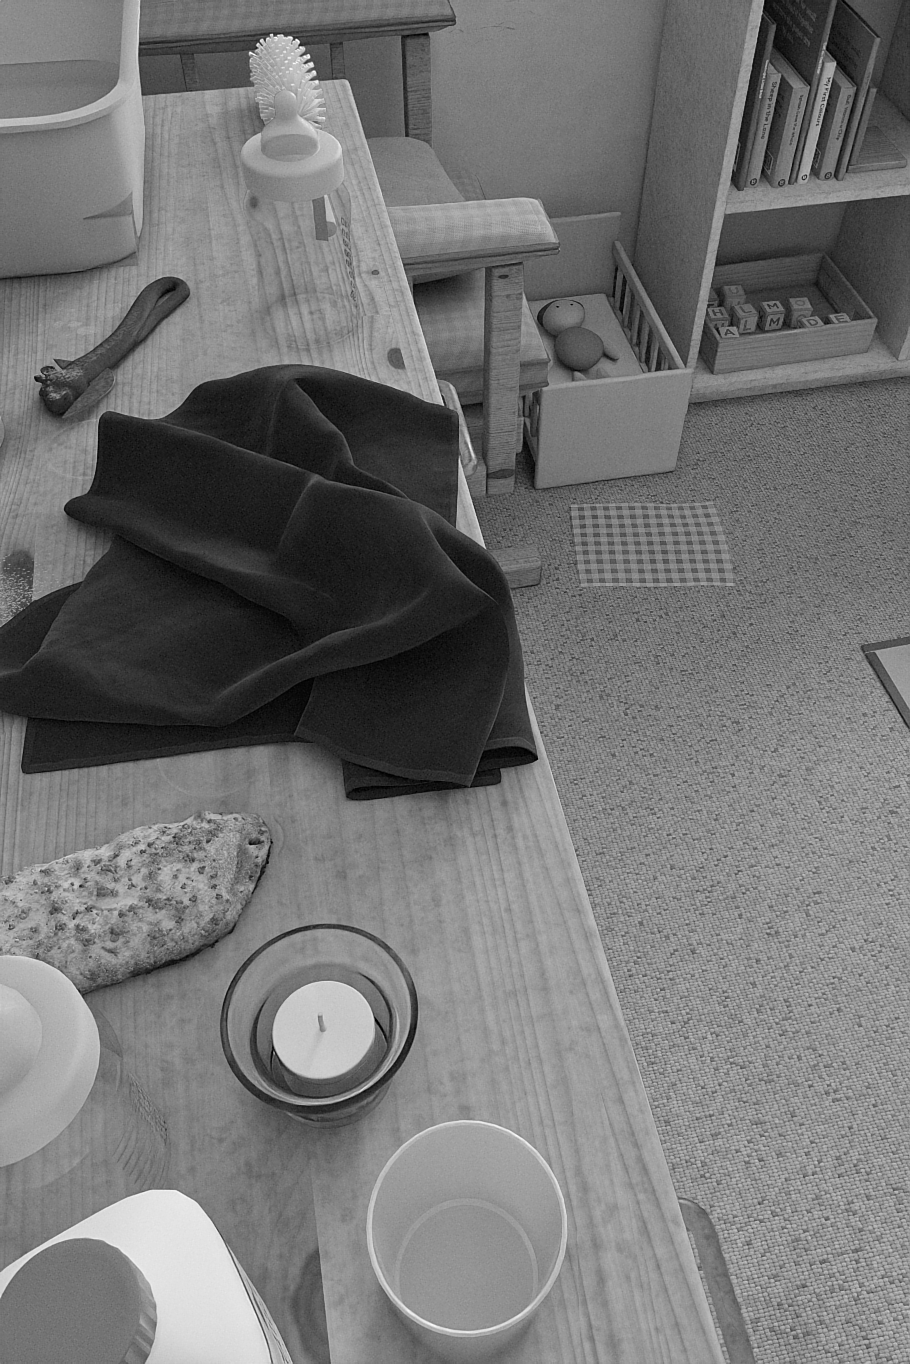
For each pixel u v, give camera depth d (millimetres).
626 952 1420
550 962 487
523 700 564
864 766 1597
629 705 1664
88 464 689
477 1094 452
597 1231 421
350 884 511
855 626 1761
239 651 585
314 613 584
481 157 2008
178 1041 466
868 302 2156
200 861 495
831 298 2186
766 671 1704
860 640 1743
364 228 857
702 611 1780
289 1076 428
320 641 543
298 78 913
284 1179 432
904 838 1524
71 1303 255
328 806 536
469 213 1294
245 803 537
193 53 1660
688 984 1394
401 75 1877
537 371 1555
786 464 1998
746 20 1575
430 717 553
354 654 541
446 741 538
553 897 507
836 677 1697
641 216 2115
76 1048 344
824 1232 1220
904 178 1822
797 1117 1295
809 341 2050
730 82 1654
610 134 2021
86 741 558
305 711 549
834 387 2135
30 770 547
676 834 1527
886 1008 1376
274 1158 437
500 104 1944
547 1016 472
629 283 2044
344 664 548
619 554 1857
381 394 708
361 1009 435
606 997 478
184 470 646
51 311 788
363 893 508
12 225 776
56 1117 339
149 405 724
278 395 670
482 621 555
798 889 1476
